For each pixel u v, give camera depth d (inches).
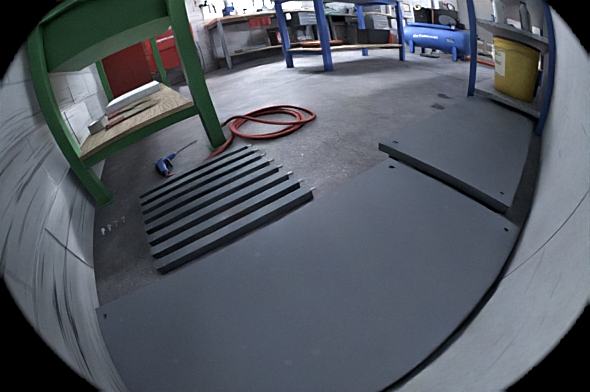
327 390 6.19
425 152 19.89
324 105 39.25
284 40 70.25
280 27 66.63
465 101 30.84
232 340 9.19
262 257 13.98
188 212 20.12
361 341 8.61
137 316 9.92
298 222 16.10
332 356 8.07
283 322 10.14
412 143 21.37
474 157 18.34
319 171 23.81
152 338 8.65
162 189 23.19
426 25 89.99
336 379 6.77
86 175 20.40
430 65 73.35
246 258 14.01
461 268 10.85
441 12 82.05
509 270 9.42
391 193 17.19
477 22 21.89
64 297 7.58
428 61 82.99
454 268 11.00
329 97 42.79
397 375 6.28
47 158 14.05
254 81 65.45
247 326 9.99
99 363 4.88
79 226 16.68
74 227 15.48
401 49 77.58
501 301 6.76
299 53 69.51
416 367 7.43
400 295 10.50
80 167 19.38
